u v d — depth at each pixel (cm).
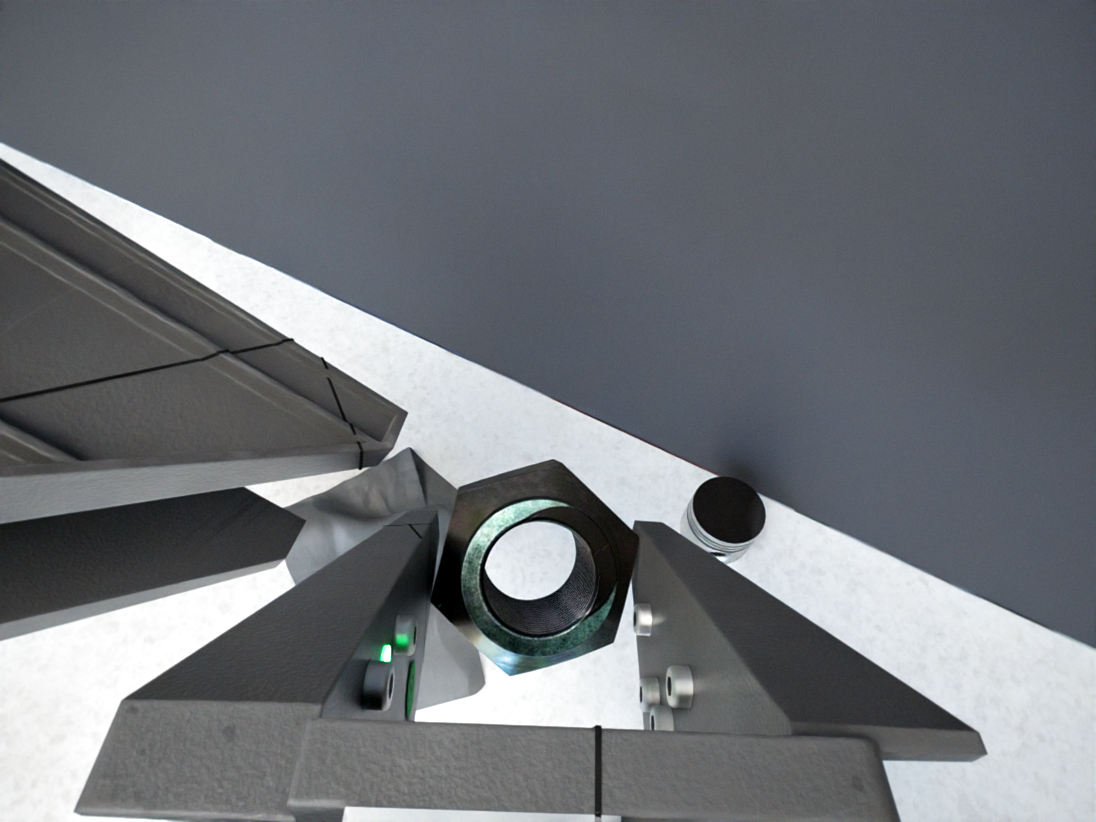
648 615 13.9
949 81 26.4
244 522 15.2
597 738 6.3
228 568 14.5
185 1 42.1
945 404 37.7
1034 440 36.8
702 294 40.0
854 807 6.1
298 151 47.5
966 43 25.3
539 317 48.6
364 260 53.5
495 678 43.9
